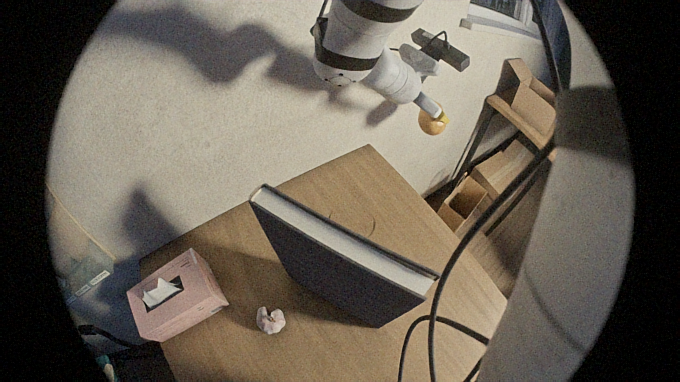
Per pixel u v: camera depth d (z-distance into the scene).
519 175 0.094
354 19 0.172
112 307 0.506
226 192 0.547
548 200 0.052
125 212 0.383
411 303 0.227
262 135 0.496
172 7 0.197
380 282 0.225
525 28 0.797
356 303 0.349
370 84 0.336
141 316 0.331
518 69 0.795
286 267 0.428
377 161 0.684
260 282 0.488
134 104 0.269
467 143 1.215
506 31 0.582
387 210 0.594
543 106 0.730
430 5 0.434
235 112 0.418
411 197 0.616
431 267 0.509
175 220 0.501
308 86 0.469
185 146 0.398
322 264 0.281
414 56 0.367
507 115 0.878
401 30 0.466
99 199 0.310
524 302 0.050
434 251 0.531
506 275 1.192
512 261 1.241
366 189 0.629
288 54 0.389
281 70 0.408
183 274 0.402
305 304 0.465
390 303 0.262
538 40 0.761
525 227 1.376
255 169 0.553
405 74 0.343
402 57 0.382
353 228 0.566
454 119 0.927
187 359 0.363
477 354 0.381
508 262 1.240
